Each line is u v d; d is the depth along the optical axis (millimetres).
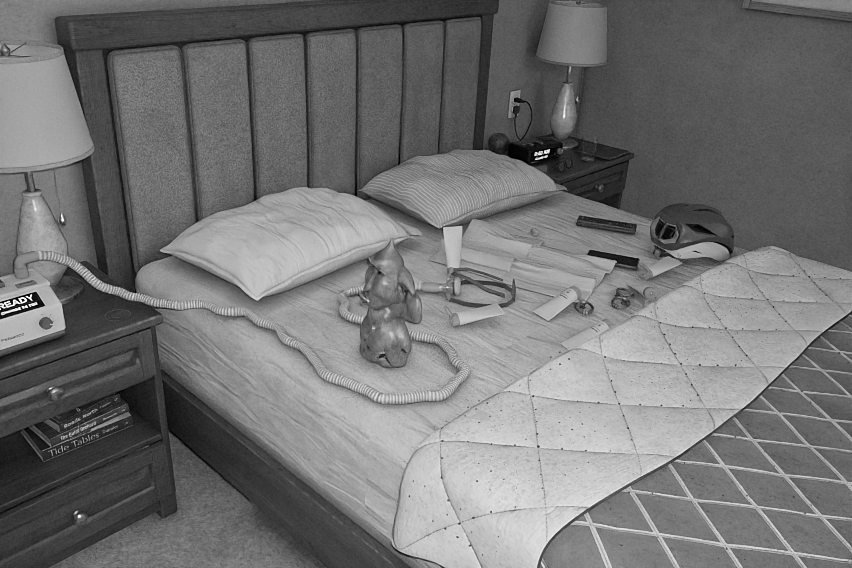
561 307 1960
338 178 2604
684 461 1447
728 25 3140
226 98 2191
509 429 1480
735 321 1926
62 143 1712
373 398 1578
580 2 3147
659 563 1214
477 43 2882
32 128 1658
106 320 1845
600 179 3235
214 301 1952
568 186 3054
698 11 3208
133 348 1863
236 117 2235
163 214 2170
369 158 2670
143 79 1995
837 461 1466
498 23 3108
